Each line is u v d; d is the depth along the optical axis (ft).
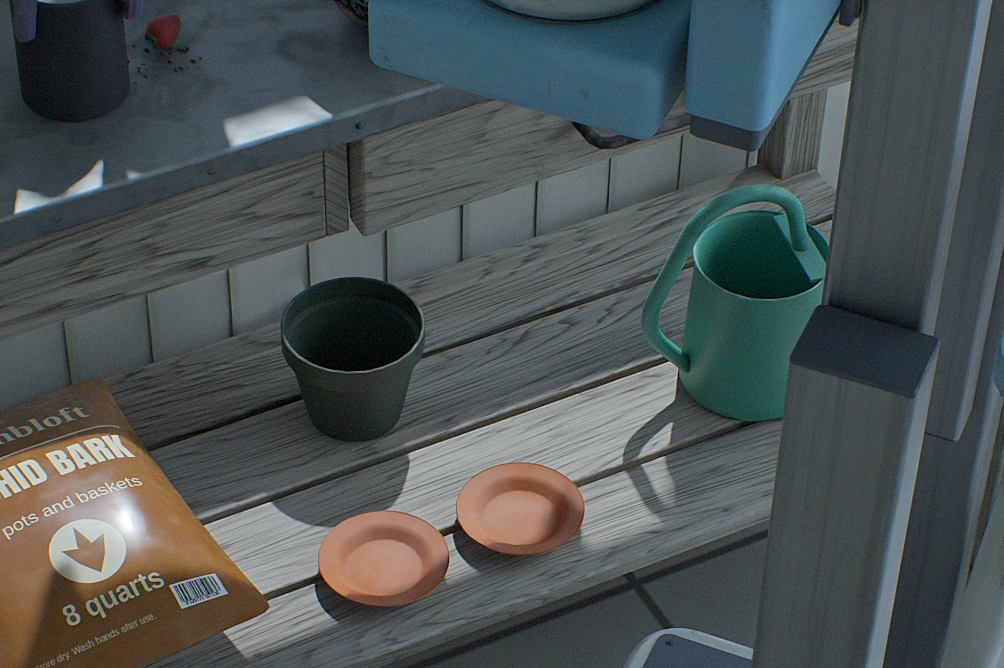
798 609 6.113
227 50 7.023
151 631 8.309
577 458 9.160
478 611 8.689
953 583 7.326
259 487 9.040
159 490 8.612
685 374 9.349
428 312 9.636
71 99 6.762
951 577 7.308
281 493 9.042
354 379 8.872
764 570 6.080
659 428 9.265
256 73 6.961
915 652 7.558
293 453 9.150
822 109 10.019
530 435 9.230
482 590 8.750
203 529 8.628
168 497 8.615
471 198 7.299
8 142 6.754
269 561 8.816
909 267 5.586
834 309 5.716
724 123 4.935
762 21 4.750
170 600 8.355
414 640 8.604
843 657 6.161
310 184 7.072
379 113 6.907
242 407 9.294
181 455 9.133
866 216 5.541
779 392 9.214
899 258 5.580
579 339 9.557
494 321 9.611
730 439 9.236
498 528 8.908
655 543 8.904
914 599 7.419
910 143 5.375
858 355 5.623
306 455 9.145
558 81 4.957
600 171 10.129
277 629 8.621
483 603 8.712
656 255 9.866
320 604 8.695
